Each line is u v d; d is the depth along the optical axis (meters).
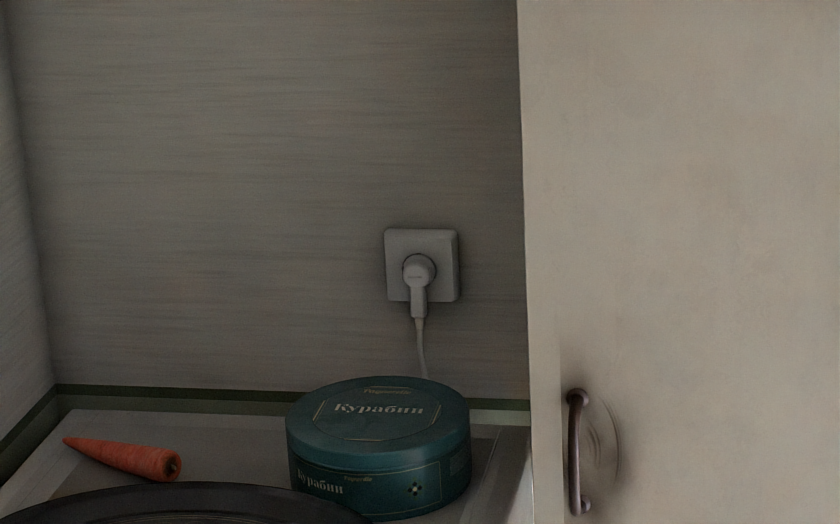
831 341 1.529
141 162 1.938
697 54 1.463
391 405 1.786
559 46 1.483
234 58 1.874
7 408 1.931
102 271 1.995
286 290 1.959
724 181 1.497
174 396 2.035
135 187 1.950
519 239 1.884
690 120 1.484
